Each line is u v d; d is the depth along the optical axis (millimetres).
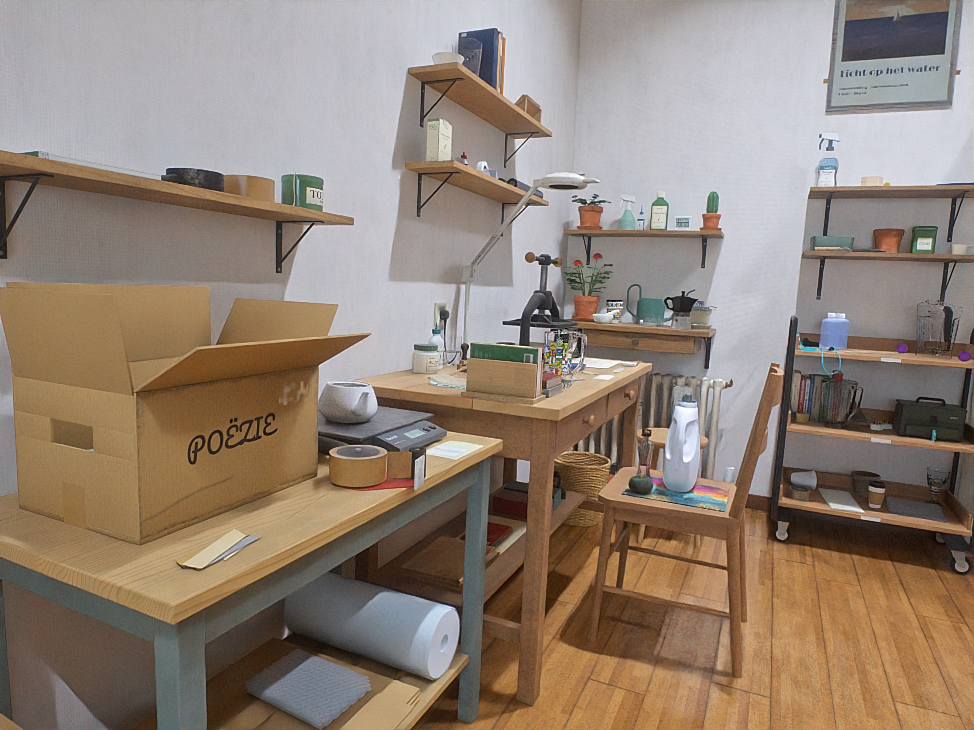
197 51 1224
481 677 1707
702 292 3207
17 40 933
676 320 2971
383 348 1919
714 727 1541
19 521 862
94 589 721
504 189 2255
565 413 1501
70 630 1096
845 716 1597
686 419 1878
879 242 2758
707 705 1625
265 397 993
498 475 2862
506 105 2183
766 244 3062
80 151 1037
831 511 2636
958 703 1661
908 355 2668
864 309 2912
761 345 3114
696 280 3214
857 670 1804
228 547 803
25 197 897
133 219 1137
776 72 2972
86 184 965
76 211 1041
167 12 1156
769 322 3089
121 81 1089
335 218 1424
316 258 1603
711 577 2385
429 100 2025
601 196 3376
